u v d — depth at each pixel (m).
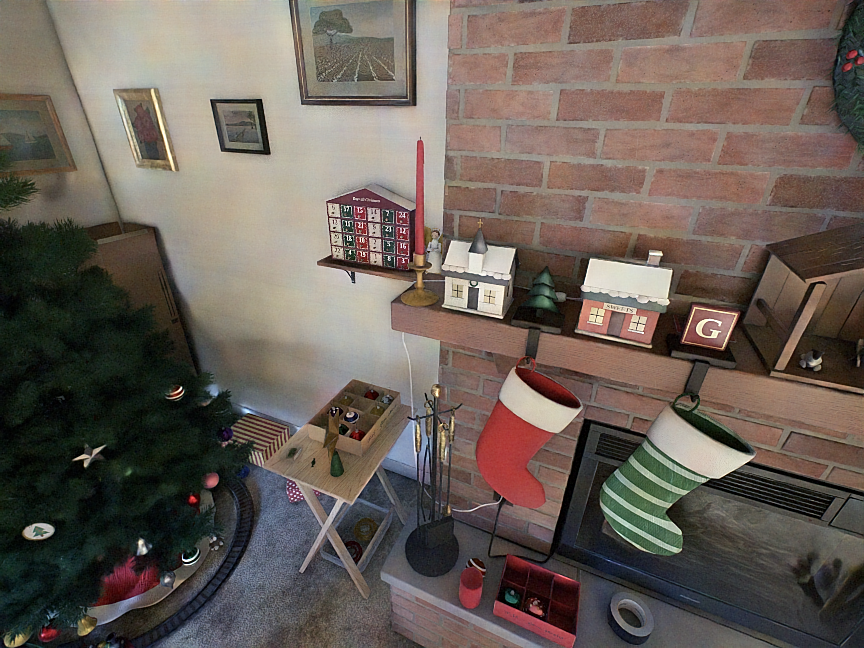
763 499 0.999
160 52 1.642
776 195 0.730
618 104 0.767
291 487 1.971
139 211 2.122
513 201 0.921
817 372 0.659
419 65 1.269
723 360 0.680
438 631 1.374
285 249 1.823
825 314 0.755
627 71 0.740
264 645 1.459
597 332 0.771
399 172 1.447
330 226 1.564
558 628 1.111
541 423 0.818
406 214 1.411
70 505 1.262
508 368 1.016
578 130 0.811
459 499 1.433
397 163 1.435
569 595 1.255
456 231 1.010
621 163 0.807
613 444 1.104
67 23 1.775
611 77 0.756
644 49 0.718
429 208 1.459
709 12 0.666
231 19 1.457
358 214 1.490
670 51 0.705
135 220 2.168
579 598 1.182
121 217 2.205
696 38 0.687
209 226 1.958
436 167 1.385
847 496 0.914
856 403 0.626
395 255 1.501
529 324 0.795
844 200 0.697
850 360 0.694
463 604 1.222
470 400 1.222
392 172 1.458
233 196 1.813
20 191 1.133
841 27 0.615
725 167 0.744
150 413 1.401
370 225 1.489
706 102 0.715
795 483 0.949
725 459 0.694
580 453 1.259
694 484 0.757
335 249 1.601
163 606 1.569
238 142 1.662
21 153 1.784
